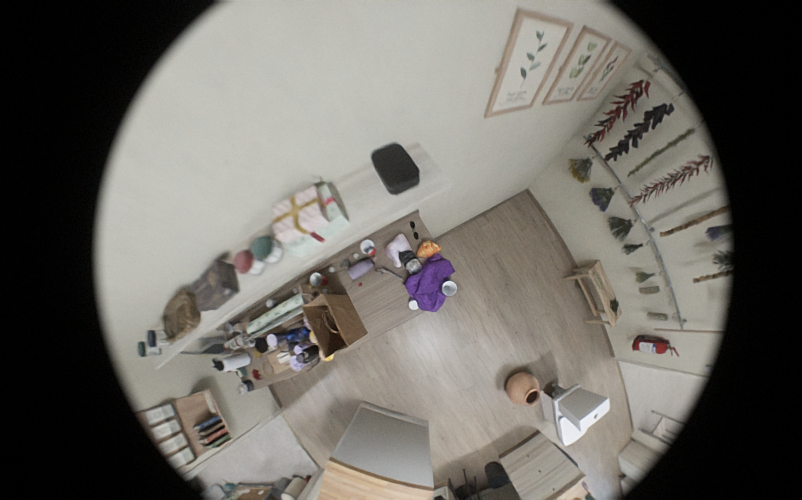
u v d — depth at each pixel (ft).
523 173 4.881
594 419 2.801
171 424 1.440
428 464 3.166
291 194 1.655
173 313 1.440
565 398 3.981
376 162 1.675
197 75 0.385
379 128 1.529
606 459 3.786
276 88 0.759
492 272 6.456
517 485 2.979
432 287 3.360
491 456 4.709
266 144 1.056
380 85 1.125
